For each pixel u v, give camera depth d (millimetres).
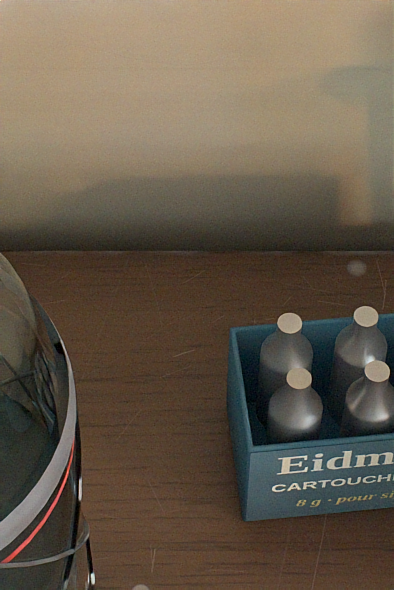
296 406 523
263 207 637
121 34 558
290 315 531
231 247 658
